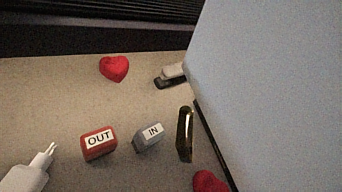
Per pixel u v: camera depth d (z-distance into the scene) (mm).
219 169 347
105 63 339
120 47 172
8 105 263
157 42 191
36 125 263
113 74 346
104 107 324
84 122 294
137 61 429
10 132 245
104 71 348
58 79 319
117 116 324
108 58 343
